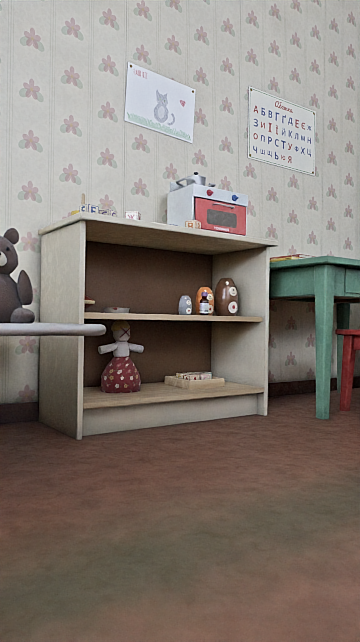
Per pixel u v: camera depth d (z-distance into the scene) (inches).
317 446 50.85
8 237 41.84
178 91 74.14
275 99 85.74
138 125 70.40
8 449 47.83
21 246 61.08
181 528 30.09
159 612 21.36
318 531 29.97
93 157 66.48
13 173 60.47
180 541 28.30
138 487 37.41
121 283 67.96
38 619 20.73
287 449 49.44
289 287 70.86
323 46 92.98
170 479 39.43
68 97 64.42
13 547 27.25
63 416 55.00
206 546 27.72
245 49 81.87
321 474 41.37
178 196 66.76
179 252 73.44
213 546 27.73
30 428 57.25
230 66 80.05
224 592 23.02
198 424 60.93
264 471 41.96
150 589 23.18
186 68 75.09
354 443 52.40
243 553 26.95
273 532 29.72
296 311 89.29
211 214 65.58
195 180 66.59
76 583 23.61
